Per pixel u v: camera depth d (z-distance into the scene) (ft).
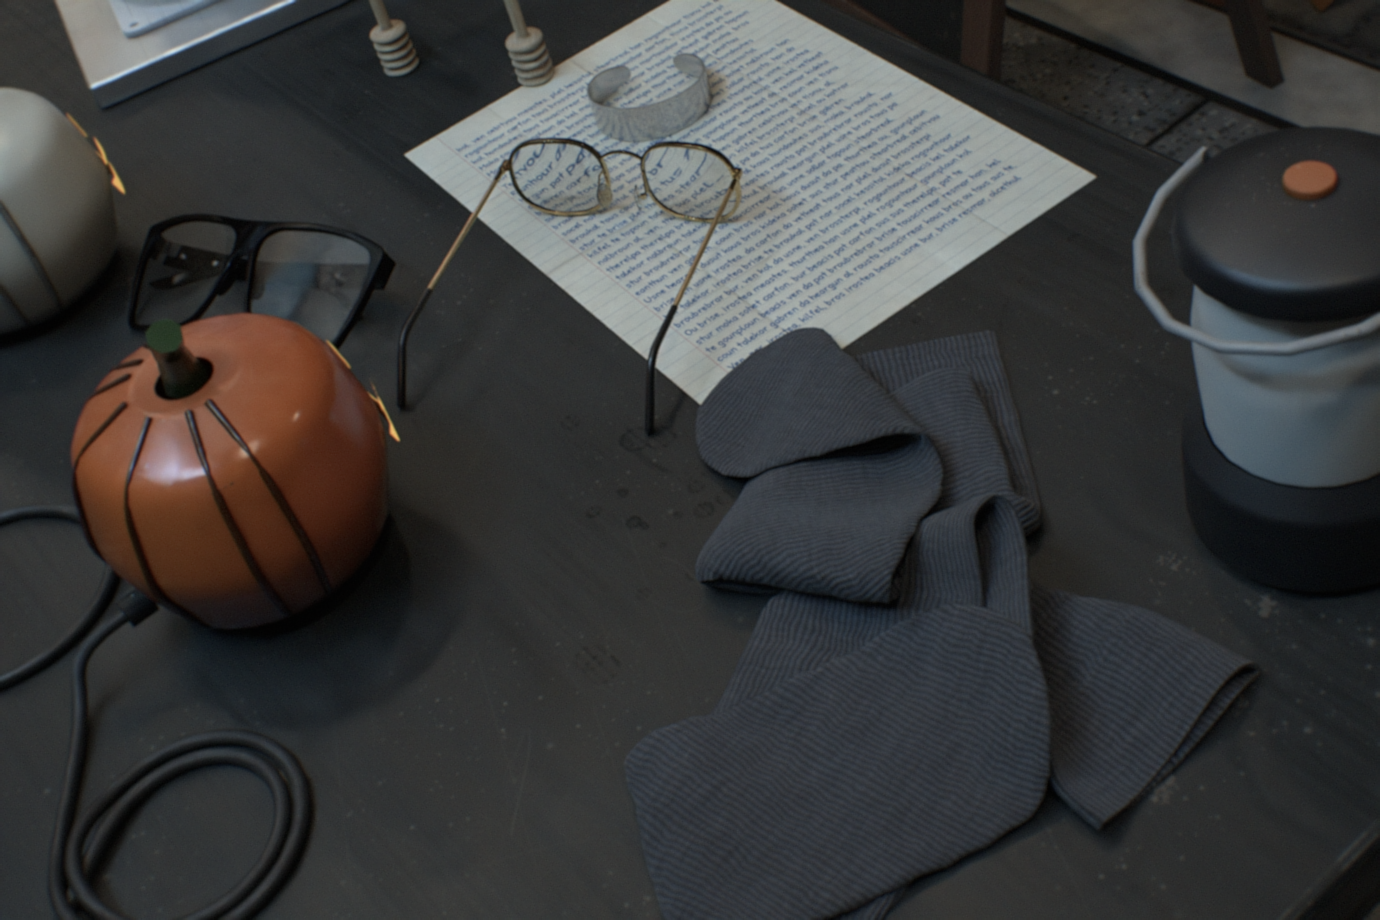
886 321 2.619
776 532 2.241
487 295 2.869
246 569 2.285
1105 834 1.955
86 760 2.355
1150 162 2.743
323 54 3.528
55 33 3.842
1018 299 2.591
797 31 3.214
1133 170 2.739
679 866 1.987
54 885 2.178
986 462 2.298
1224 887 1.882
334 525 2.327
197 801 2.265
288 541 2.291
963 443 2.333
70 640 2.502
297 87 3.460
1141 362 2.448
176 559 2.274
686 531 2.410
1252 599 2.132
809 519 2.255
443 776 2.208
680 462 2.506
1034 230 2.690
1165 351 2.453
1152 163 2.740
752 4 3.311
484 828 2.140
